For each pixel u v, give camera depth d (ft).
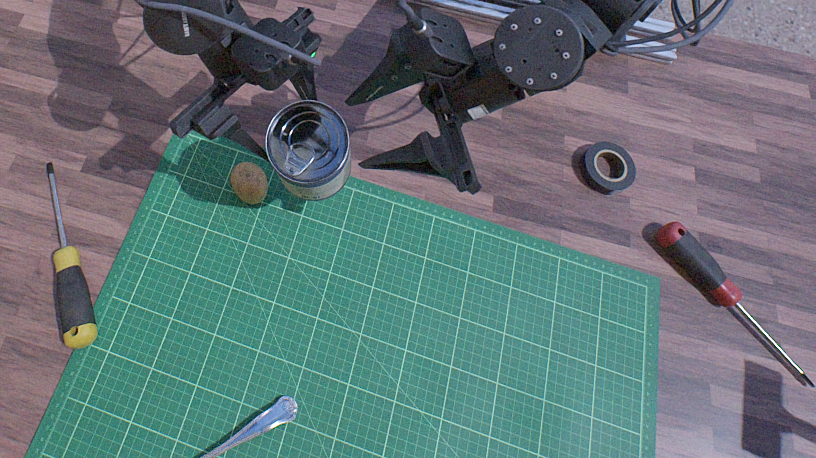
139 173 2.689
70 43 2.989
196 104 1.951
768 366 2.424
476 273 2.538
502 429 2.270
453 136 1.868
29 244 2.523
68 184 2.651
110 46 2.991
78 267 2.425
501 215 2.671
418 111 2.896
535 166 2.788
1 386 2.272
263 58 1.731
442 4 3.129
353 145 2.798
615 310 2.491
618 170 2.787
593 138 2.868
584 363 2.391
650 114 2.943
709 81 3.047
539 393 2.333
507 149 2.822
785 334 2.485
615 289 2.532
